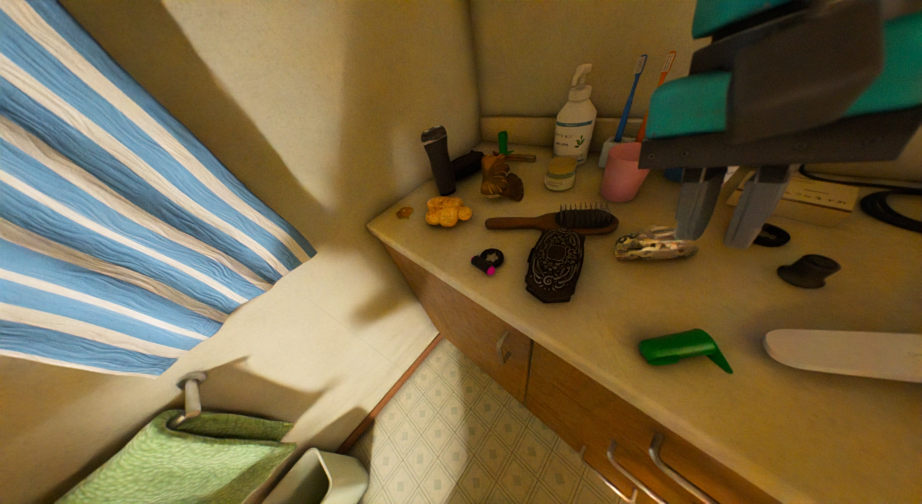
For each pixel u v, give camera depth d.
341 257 0.559
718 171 0.155
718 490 0.259
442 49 0.541
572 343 0.270
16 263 0.212
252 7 0.313
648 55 0.411
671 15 0.368
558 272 0.294
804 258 0.251
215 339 0.433
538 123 0.605
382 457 0.855
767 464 0.178
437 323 0.899
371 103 0.473
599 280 0.319
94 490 0.321
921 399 0.183
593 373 0.255
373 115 0.485
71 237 0.238
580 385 0.332
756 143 0.121
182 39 0.284
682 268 0.304
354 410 0.839
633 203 0.408
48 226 0.227
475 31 0.579
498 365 0.632
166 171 0.265
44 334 0.244
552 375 0.386
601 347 0.261
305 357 0.595
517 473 0.746
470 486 0.750
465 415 0.888
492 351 0.571
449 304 0.555
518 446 0.791
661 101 0.143
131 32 0.258
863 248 0.271
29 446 0.319
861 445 0.175
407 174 0.606
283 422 0.559
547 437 0.790
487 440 0.821
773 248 0.295
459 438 0.843
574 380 0.335
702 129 0.134
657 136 0.153
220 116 0.330
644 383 0.230
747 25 0.108
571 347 0.268
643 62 0.371
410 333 0.912
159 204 0.269
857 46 0.057
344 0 0.380
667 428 0.247
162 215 0.271
